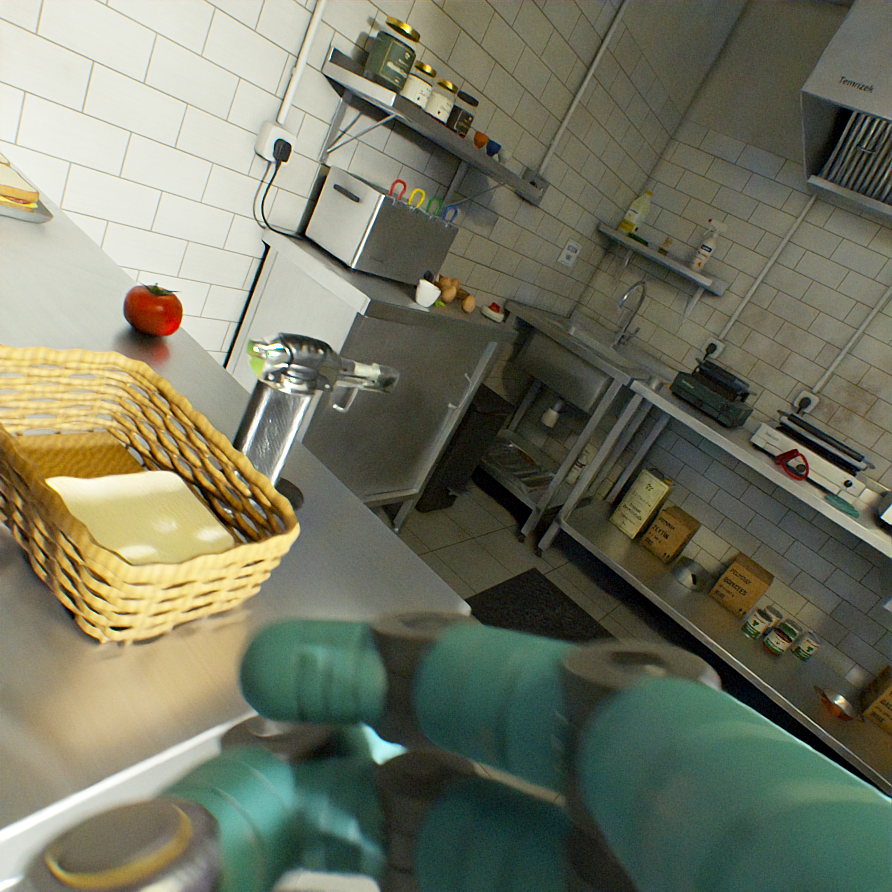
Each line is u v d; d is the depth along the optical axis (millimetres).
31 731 298
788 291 2757
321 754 161
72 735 306
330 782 148
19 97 1136
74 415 500
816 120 2229
